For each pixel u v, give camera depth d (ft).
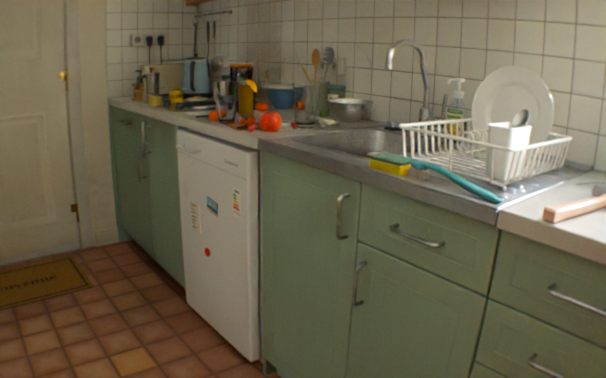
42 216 8.459
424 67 4.898
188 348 6.190
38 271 8.016
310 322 4.626
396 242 3.555
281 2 7.113
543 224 2.503
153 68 7.744
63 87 8.141
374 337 3.913
